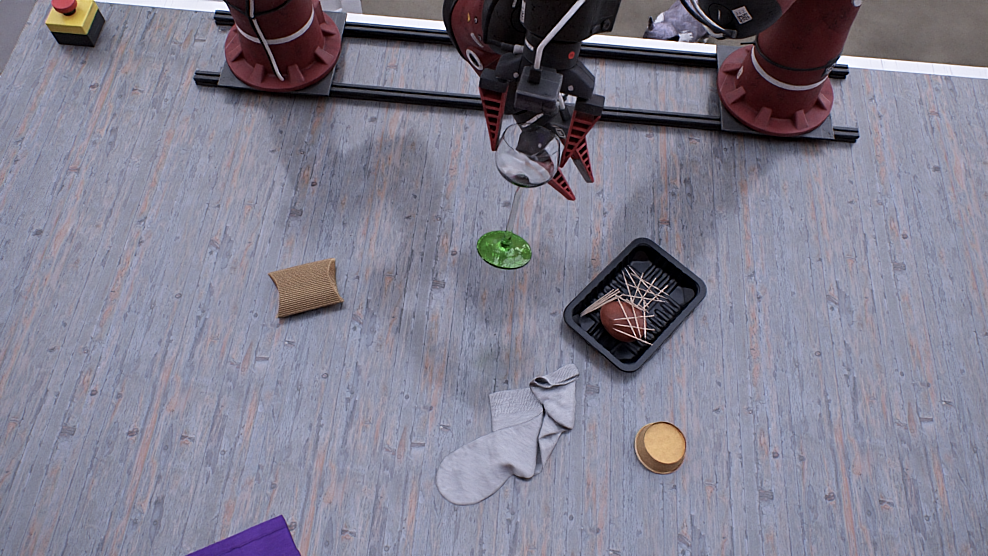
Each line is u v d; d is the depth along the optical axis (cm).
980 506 111.5
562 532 107.9
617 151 137.8
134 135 135.9
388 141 137.1
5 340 118.1
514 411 115.2
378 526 107.5
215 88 141.2
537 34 79.7
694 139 139.5
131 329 119.5
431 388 116.8
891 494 111.8
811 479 112.4
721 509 110.1
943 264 129.4
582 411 115.9
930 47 271.1
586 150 113.8
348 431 113.4
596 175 135.3
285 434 112.9
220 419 113.6
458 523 108.0
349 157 135.3
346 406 115.1
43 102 138.5
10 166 132.2
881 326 123.9
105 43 145.2
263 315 121.3
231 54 139.7
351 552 105.8
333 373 117.3
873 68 148.9
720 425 115.6
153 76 142.0
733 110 138.2
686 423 115.6
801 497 111.2
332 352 118.9
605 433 114.5
